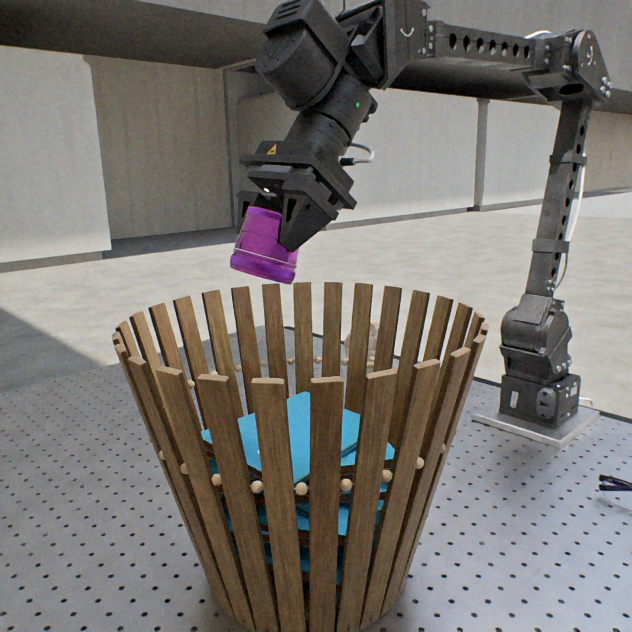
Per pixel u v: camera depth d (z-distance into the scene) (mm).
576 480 770
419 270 6381
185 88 12569
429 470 481
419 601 564
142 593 586
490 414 949
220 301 688
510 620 538
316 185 464
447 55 614
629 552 626
